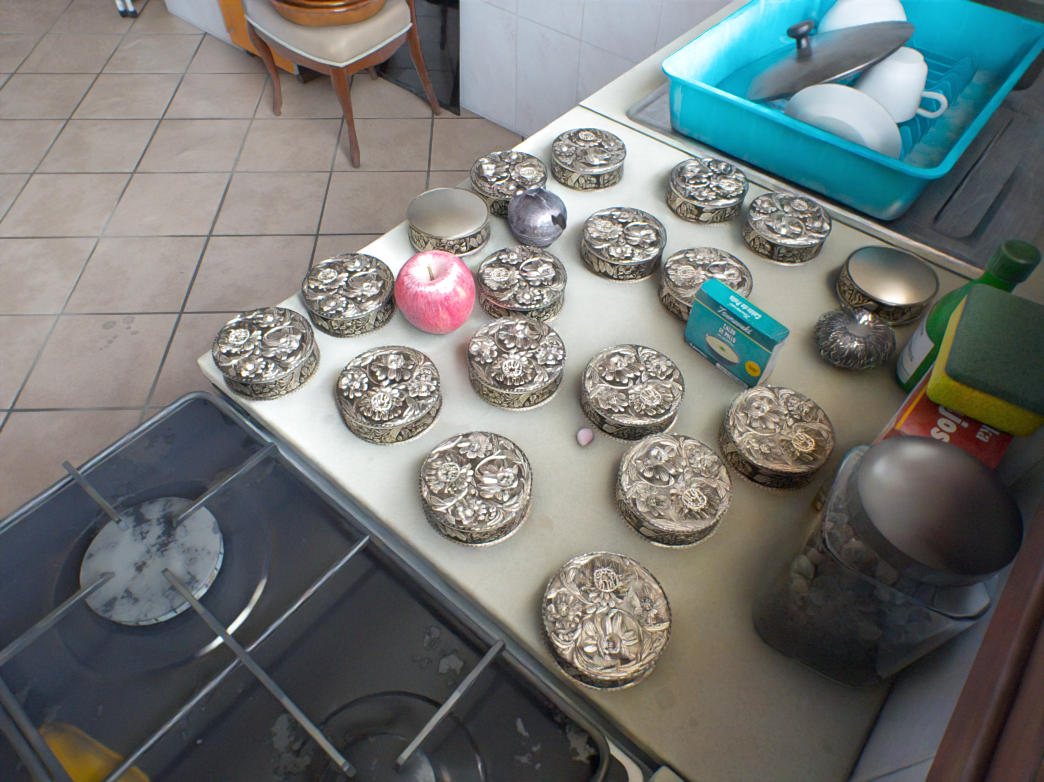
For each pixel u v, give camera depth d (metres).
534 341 0.616
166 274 2.004
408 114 2.552
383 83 2.684
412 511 0.545
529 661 0.529
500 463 0.538
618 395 0.581
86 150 2.373
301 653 0.501
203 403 0.638
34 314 1.899
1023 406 0.411
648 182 0.818
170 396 1.733
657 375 0.595
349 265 0.675
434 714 0.476
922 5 0.978
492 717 0.477
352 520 0.535
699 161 0.795
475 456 0.542
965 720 0.273
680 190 0.760
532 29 2.160
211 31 2.885
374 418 0.562
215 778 0.451
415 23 2.234
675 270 0.679
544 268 0.674
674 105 0.848
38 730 0.467
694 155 0.855
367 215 2.187
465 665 0.498
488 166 0.776
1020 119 0.928
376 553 0.550
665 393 0.586
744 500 0.557
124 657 0.495
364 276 0.667
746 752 0.444
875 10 0.929
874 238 0.764
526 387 0.586
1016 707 0.242
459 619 0.492
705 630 0.492
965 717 0.275
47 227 2.121
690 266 0.679
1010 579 0.322
